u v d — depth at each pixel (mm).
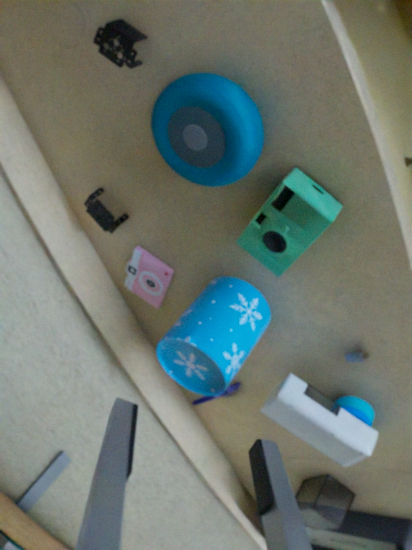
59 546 316
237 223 532
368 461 677
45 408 631
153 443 788
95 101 530
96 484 115
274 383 675
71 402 667
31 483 592
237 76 422
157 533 768
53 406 642
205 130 424
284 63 390
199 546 851
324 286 520
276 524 131
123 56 441
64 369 665
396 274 460
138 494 747
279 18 365
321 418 555
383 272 468
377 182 414
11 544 298
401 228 428
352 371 577
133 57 436
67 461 639
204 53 423
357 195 433
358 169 417
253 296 569
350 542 884
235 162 428
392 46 544
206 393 553
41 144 628
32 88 570
